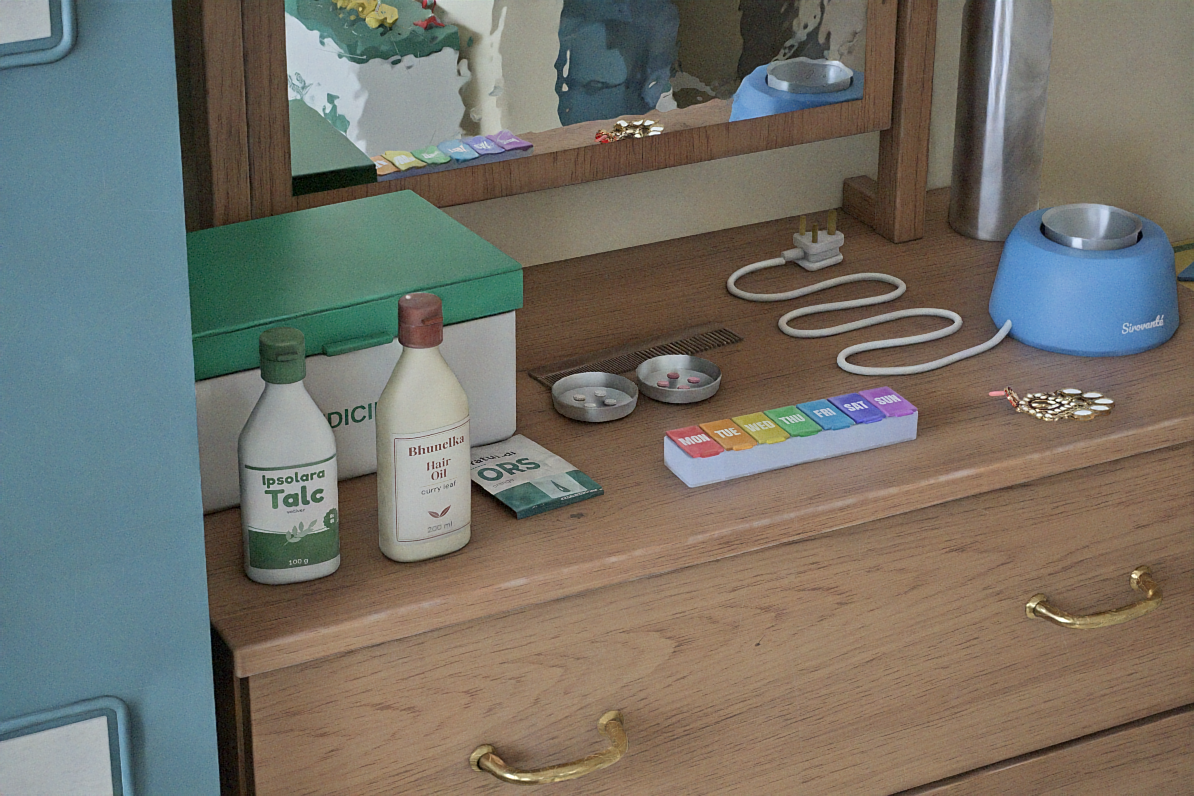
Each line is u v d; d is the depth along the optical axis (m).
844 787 1.978
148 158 1.485
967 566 1.951
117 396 1.533
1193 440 2.011
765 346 2.084
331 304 1.808
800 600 1.887
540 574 1.752
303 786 1.746
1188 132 2.522
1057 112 2.438
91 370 1.519
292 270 1.861
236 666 1.668
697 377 2.027
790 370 2.044
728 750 1.910
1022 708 2.035
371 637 1.705
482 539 1.794
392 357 1.849
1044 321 2.072
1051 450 1.924
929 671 1.974
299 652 1.684
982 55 2.223
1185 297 2.178
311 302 1.811
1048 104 2.429
